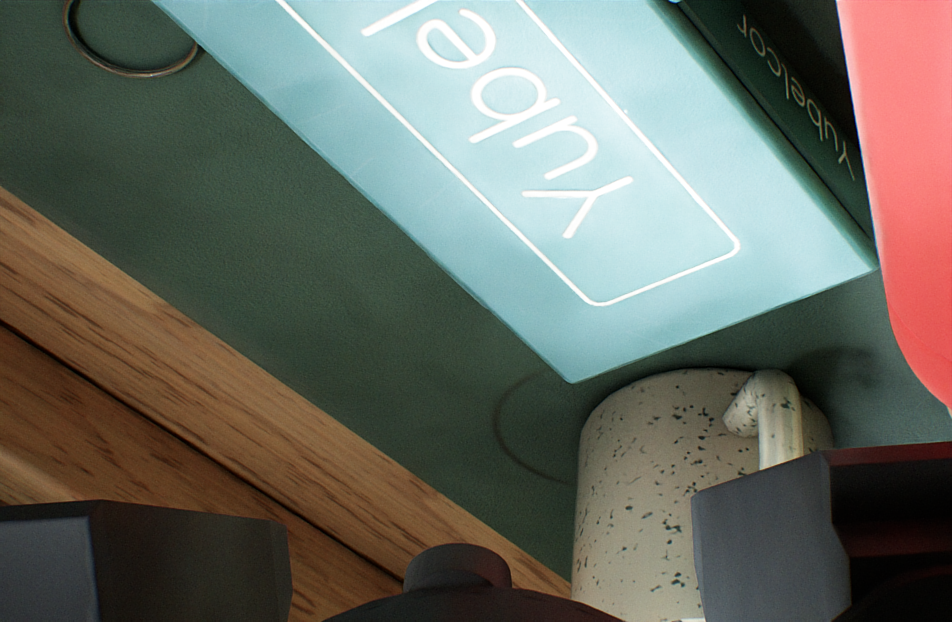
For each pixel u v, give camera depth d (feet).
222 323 1.734
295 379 1.795
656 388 1.731
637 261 1.462
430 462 1.890
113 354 1.782
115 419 1.814
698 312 1.506
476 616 0.529
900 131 0.669
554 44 1.291
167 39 1.462
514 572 2.046
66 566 0.633
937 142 0.653
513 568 2.040
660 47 1.288
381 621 0.535
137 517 0.681
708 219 1.420
